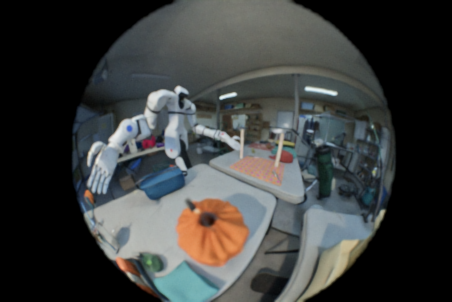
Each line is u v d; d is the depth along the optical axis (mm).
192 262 90
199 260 59
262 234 183
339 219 111
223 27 363
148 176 276
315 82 1243
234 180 466
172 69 1194
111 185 601
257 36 521
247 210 278
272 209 273
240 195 356
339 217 119
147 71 816
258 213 262
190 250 71
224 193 366
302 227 189
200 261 59
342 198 654
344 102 1134
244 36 558
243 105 4232
